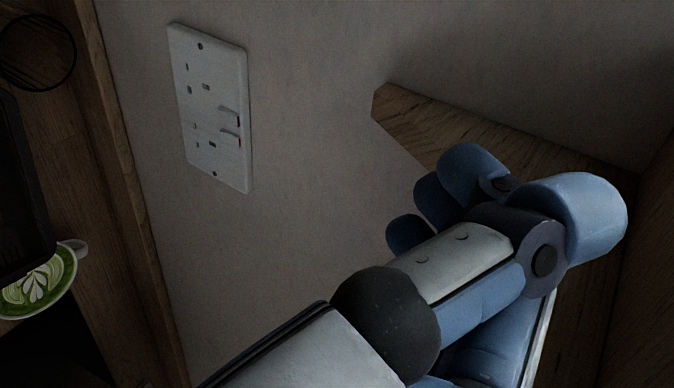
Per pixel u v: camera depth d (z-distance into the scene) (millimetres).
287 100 352
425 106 266
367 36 282
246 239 499
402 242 140
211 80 377
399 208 341
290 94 347
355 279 70
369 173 340
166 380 958
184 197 535
